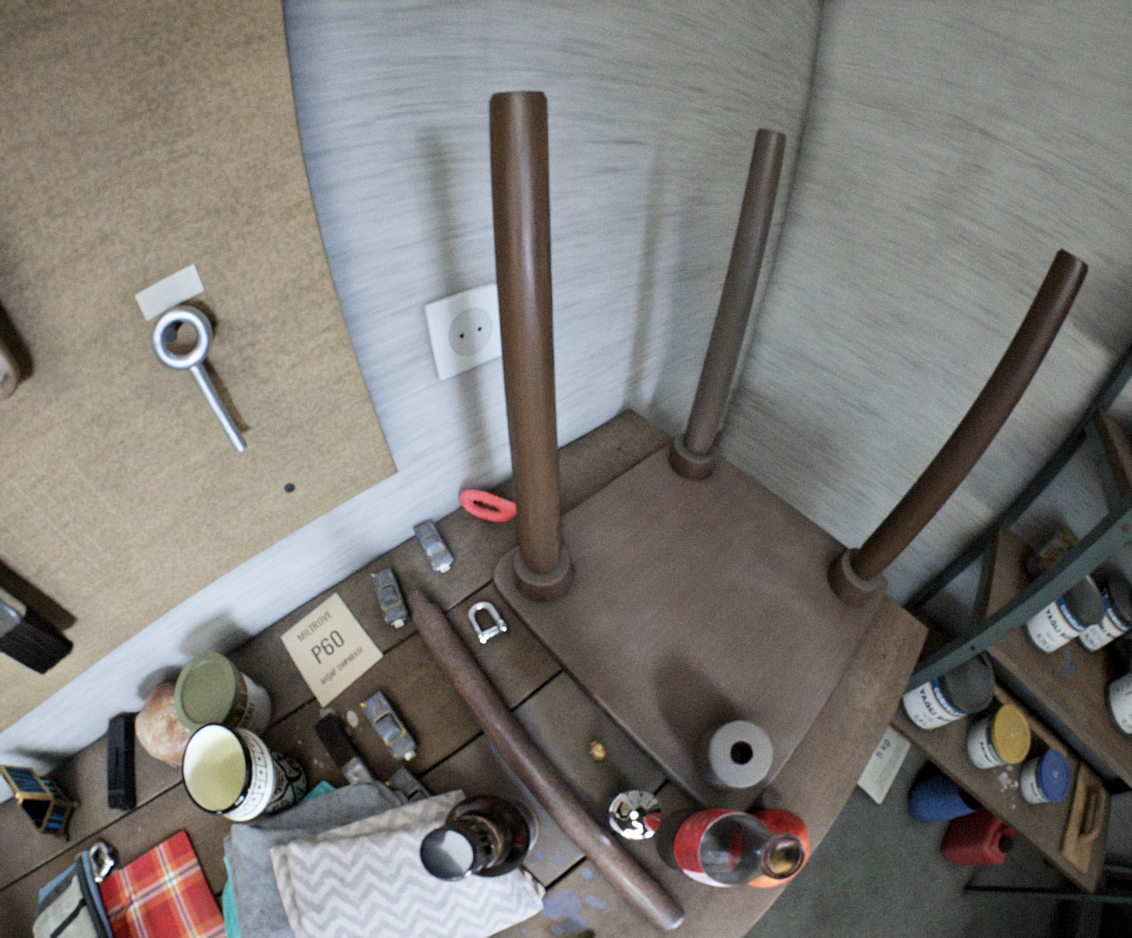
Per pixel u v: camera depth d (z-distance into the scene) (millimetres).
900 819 788
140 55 72
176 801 239
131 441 189
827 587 438
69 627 181
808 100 507
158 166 120
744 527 500
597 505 520
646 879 246
